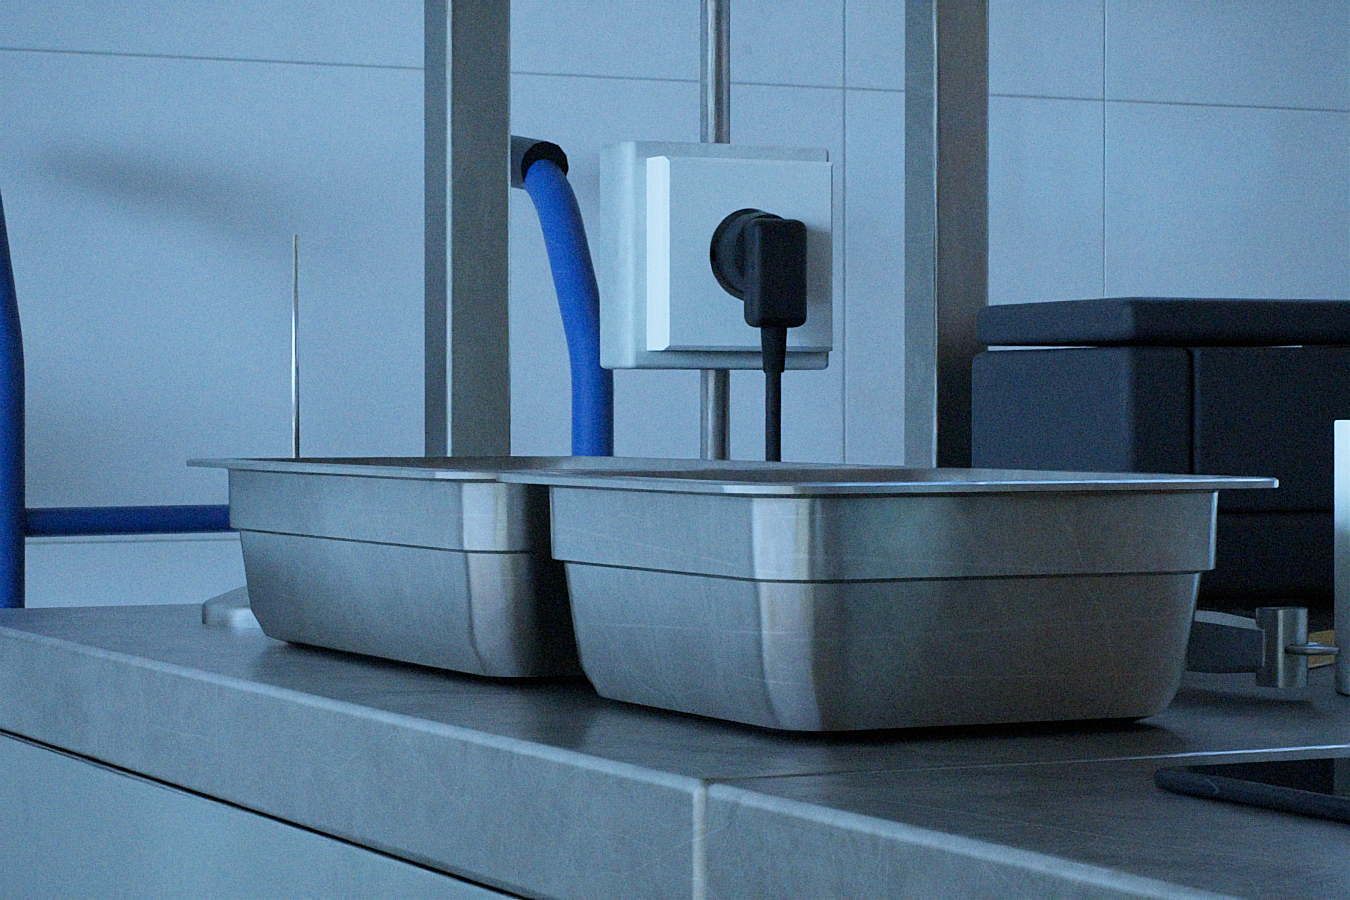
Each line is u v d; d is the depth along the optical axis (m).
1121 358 1.385
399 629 1.070
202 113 2.129
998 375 1.482
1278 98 2.486
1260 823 0.685
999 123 2.383
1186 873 0.612
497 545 1.005
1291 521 1.411
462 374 1.462
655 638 0.902
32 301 2.083
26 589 2.084
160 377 2.119
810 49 2.317
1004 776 0.772
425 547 1.038
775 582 0.841
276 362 2.152
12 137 2.076
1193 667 0.994
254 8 2.143
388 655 1.091
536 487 1.006
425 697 0.981
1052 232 2.403
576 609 0.946
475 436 1.465
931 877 0.672
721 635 0.867
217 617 1.301
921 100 1.574
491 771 0.871
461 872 0.890
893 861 0.686
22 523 1.840
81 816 1.201
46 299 2.087
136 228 2.111
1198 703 0.961
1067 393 1.425
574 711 0.936
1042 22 2.397
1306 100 2.497
